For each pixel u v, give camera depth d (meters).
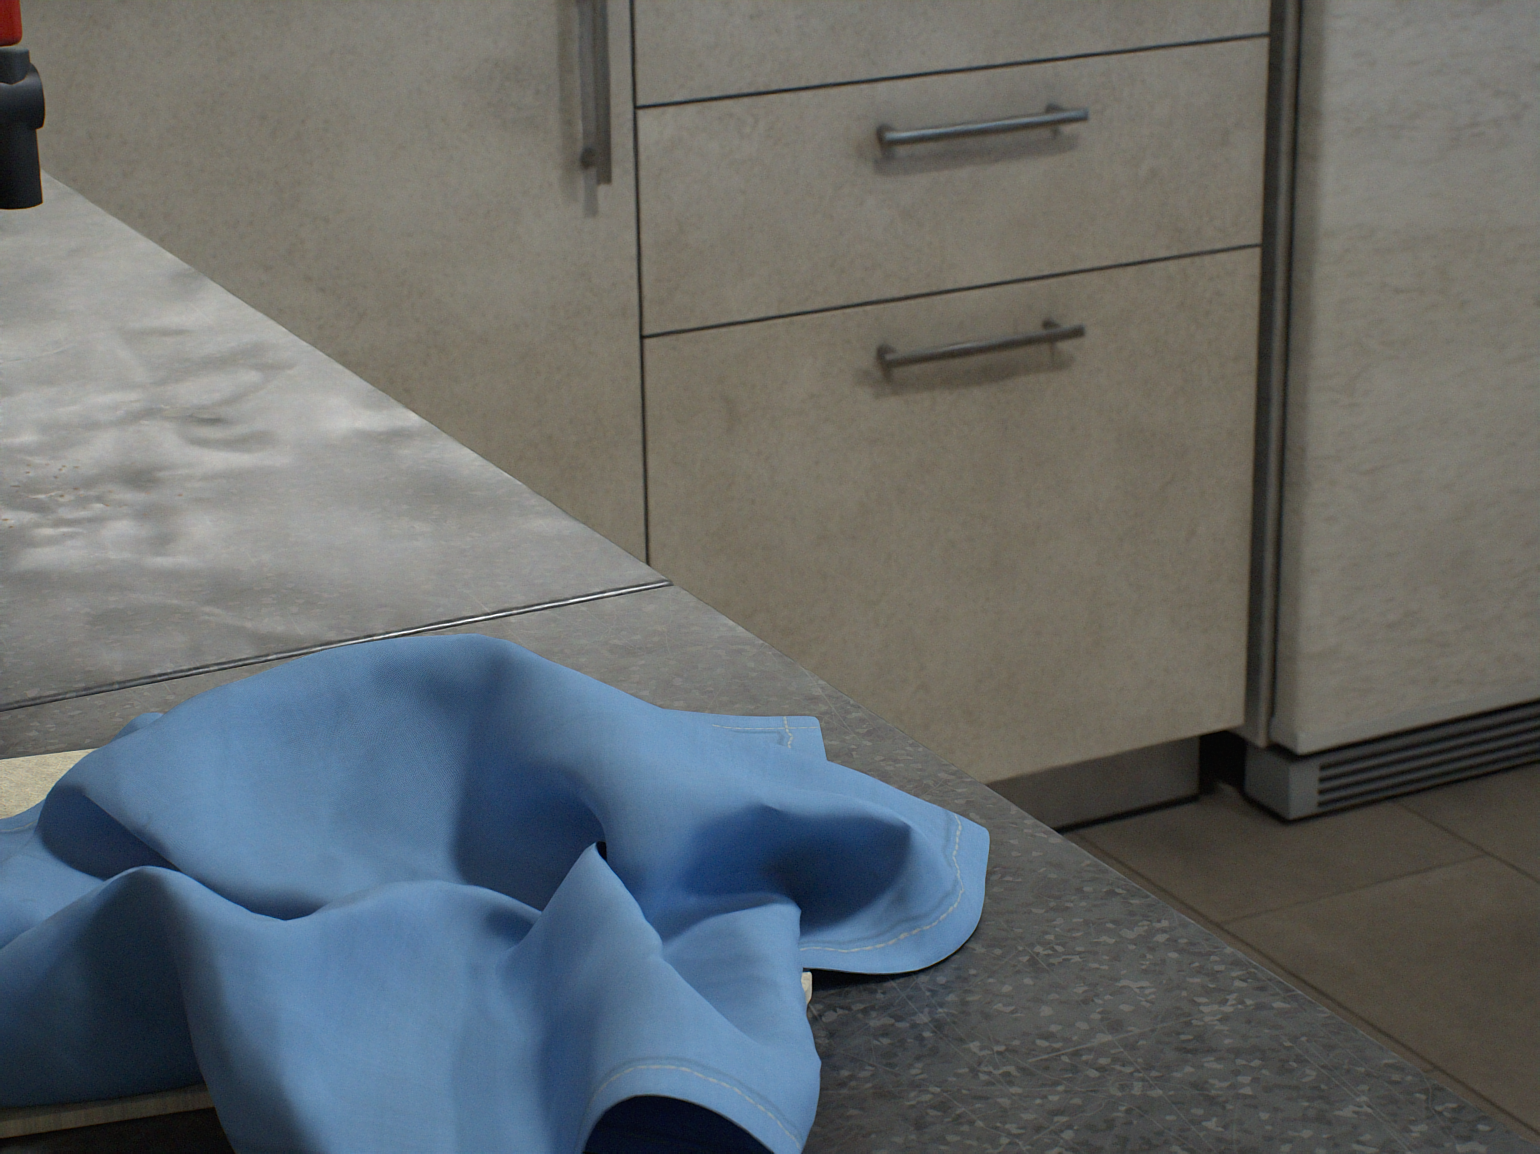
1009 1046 0.676
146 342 1.213
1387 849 2.963
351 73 2.392
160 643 0.910
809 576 2.708
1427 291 2.868
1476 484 2.960
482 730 0.761
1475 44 2.814
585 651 0.899
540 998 0.674
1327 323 2.825
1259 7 2.758
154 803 0.720
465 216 2.467
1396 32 2.770
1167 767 3.043
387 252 2.446
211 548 0.987
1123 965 0.711
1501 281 2.905
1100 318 2.773
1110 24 2.692
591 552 0.979
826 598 2.722
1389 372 2.874
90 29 2.291
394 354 2.472
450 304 2.482
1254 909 2.847
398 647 0.774
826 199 2.612
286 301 2.419
